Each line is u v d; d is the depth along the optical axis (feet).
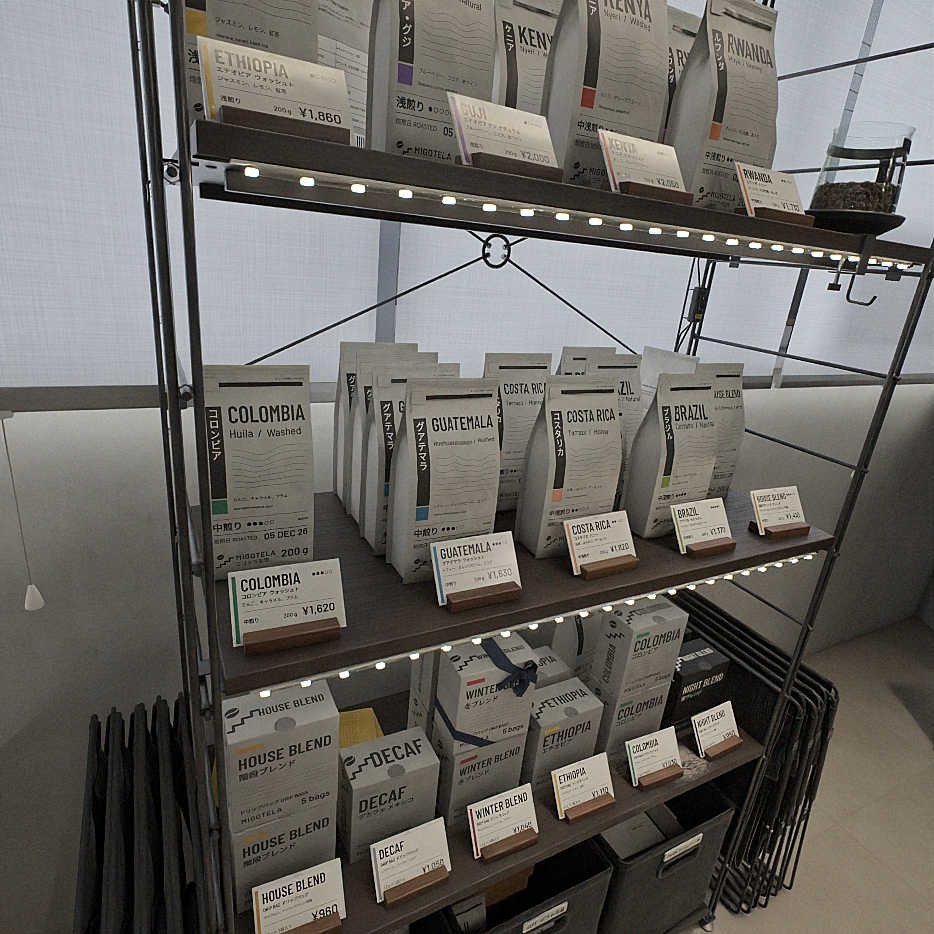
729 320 3.815
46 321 2.152
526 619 1.977
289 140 1.178
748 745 3.205
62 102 1.970
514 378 2.566
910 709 5.855
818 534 2.778
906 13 3.619
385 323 2.950
